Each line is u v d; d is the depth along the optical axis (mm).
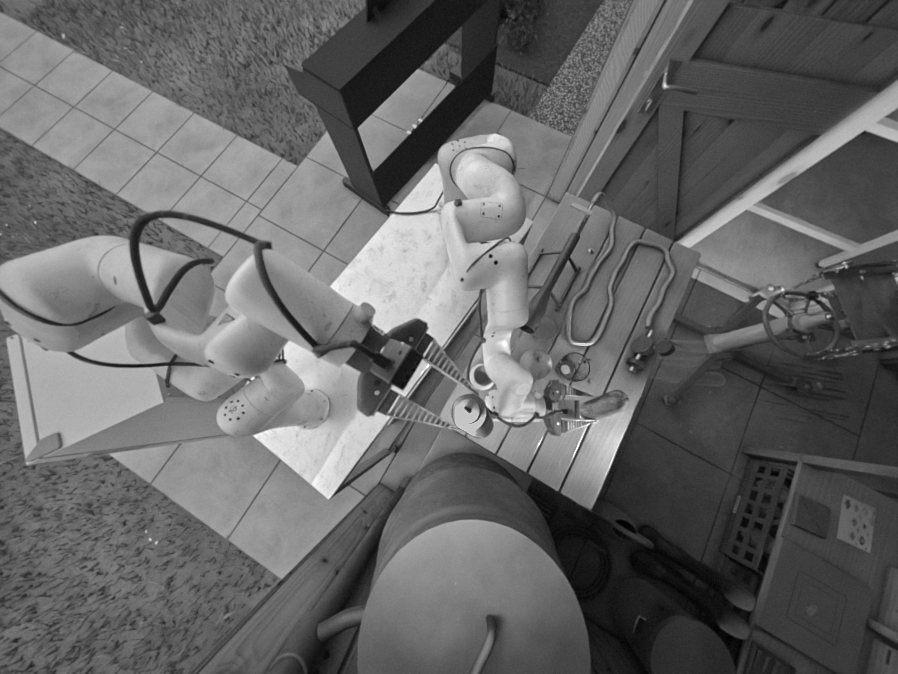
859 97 979
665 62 1016
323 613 634
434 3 1403
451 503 629
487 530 546
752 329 1542
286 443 871
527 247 2031
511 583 521
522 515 640
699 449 1725
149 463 1739
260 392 593
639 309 939
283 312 265
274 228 2084
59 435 948
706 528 1633
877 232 2027
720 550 1594
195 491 1702
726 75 1009
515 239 1014
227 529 1656
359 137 1536
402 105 2320
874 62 911
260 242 282
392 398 363
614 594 1551
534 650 498
